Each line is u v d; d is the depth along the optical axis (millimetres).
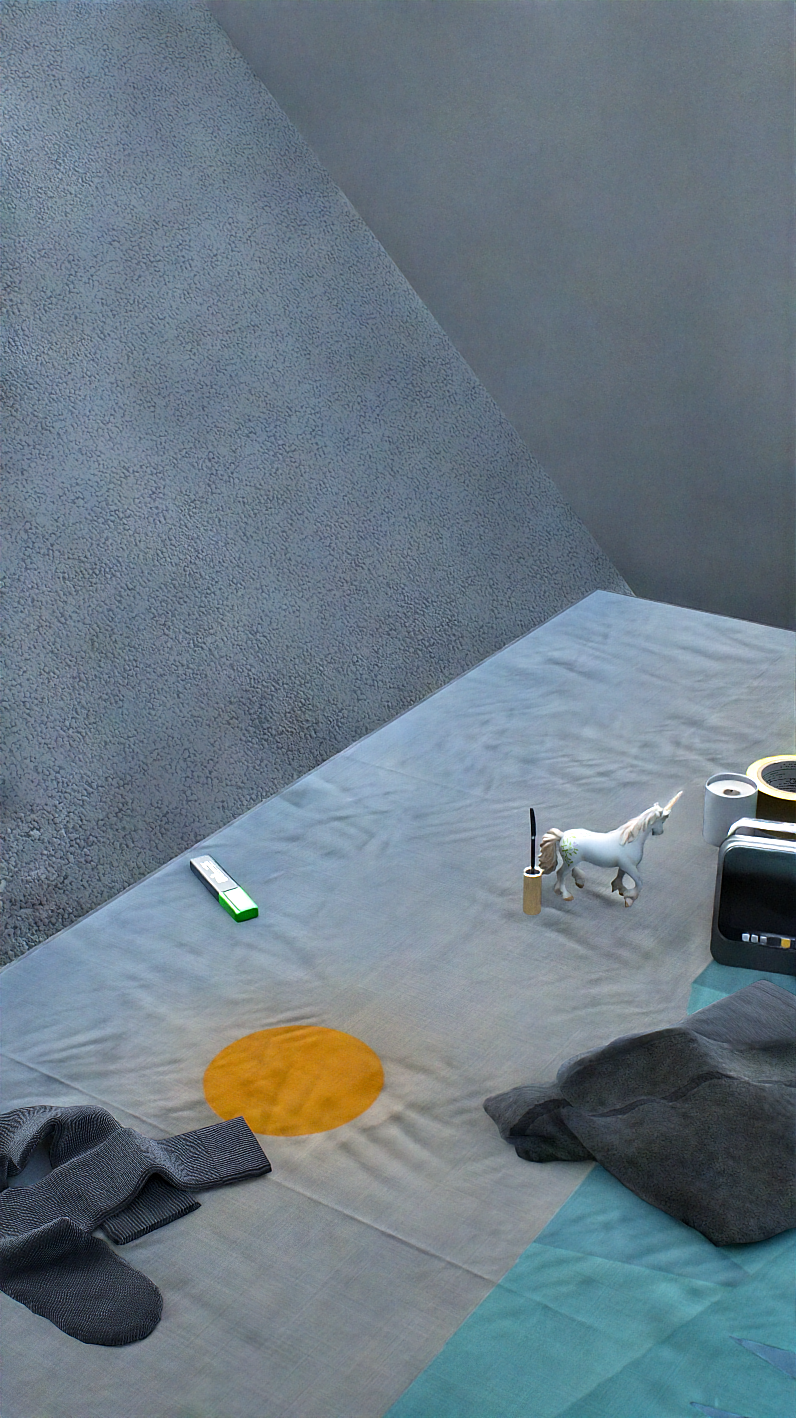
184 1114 1442
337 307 3469
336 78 3574
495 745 2054
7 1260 1258
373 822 1890
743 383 3290
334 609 3056
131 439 2956
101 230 3160
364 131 3581
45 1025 1561
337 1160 1385
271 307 3346
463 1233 1305
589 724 2100
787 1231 1297
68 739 2586
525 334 3534
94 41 3411
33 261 3017
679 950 1648
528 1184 1353
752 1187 1311
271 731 2834
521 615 3356
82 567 2759
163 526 2905
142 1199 1336
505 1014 1561
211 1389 1171
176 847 2611
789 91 3031
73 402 2916
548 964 1632
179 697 2752
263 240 3430
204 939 1685
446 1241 1297
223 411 3126
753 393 3286
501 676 2234
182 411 3063
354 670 3014
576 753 2030
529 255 3461
